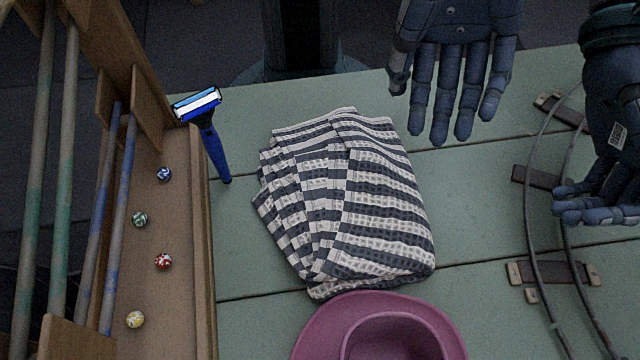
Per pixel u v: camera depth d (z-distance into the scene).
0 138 1.285
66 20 0.350
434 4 0.285
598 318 0.382
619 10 0.318
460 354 0.355
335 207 0.400
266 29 1.079
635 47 0.316
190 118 0.347
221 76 1.404
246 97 0.529
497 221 0.433
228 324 0.385
